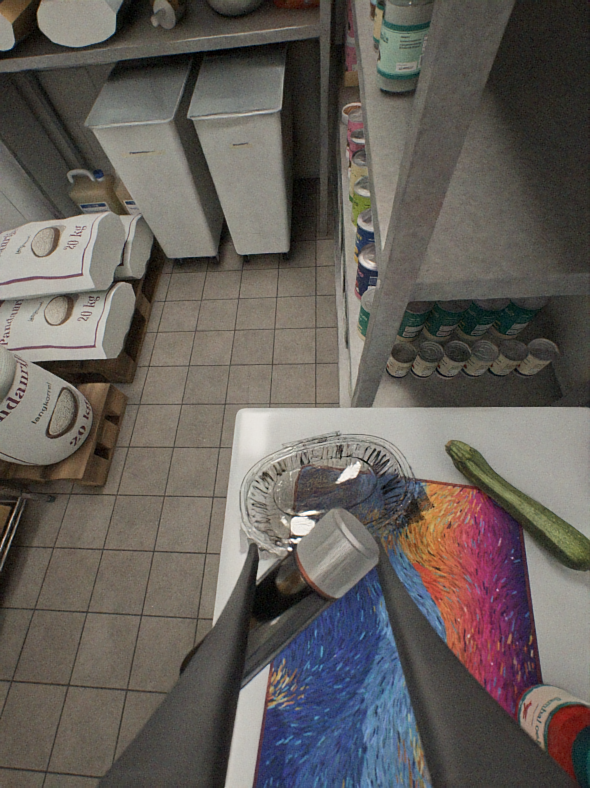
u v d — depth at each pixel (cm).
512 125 45.0
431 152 23.7
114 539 124.1
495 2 17.3
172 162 127.5
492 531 36.9
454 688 9.4
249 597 13.5
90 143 191.4
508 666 31.9
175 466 133.9
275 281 171.2
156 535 123.4
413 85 49.6
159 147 122.8
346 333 121.3
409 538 37.3
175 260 176.7
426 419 43.3
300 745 31.0
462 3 17.4
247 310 164.7
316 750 30.7
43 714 103.9
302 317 159.6
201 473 131.6
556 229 36.5
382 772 29.7
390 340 44.6
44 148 184.4
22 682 108.1
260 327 159.5
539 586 34.6
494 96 48.2
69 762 98.5
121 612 113.6
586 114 44.4
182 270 180.9
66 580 119.6
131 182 135.3
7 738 102.4
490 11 17.6
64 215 198.0
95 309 134.1
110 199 180.5
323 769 30.1
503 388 71.5
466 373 72.6
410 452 41.6
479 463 36.8
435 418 43.2
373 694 32.0
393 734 30.7
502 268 35.0
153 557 120.1
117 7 113.0
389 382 74.6
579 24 54.2
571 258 34.6
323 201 164.2
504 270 34.8
